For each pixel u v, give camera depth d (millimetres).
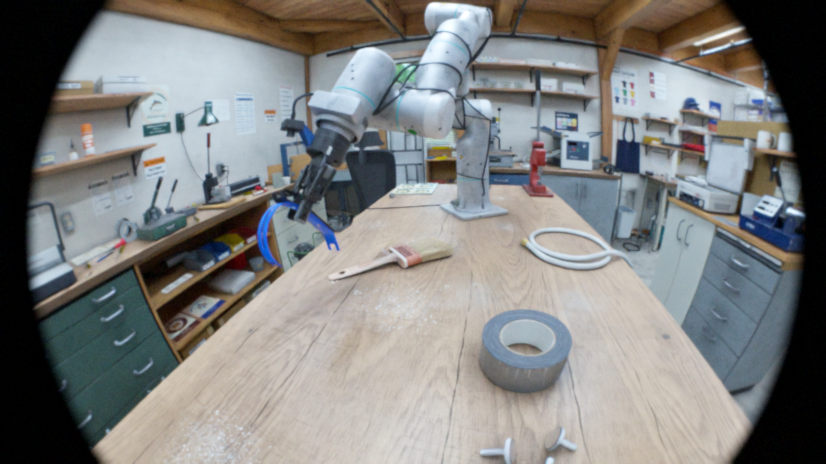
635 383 277
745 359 619
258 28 1973
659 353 312
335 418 294
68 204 741
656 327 369
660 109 2343
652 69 2187
